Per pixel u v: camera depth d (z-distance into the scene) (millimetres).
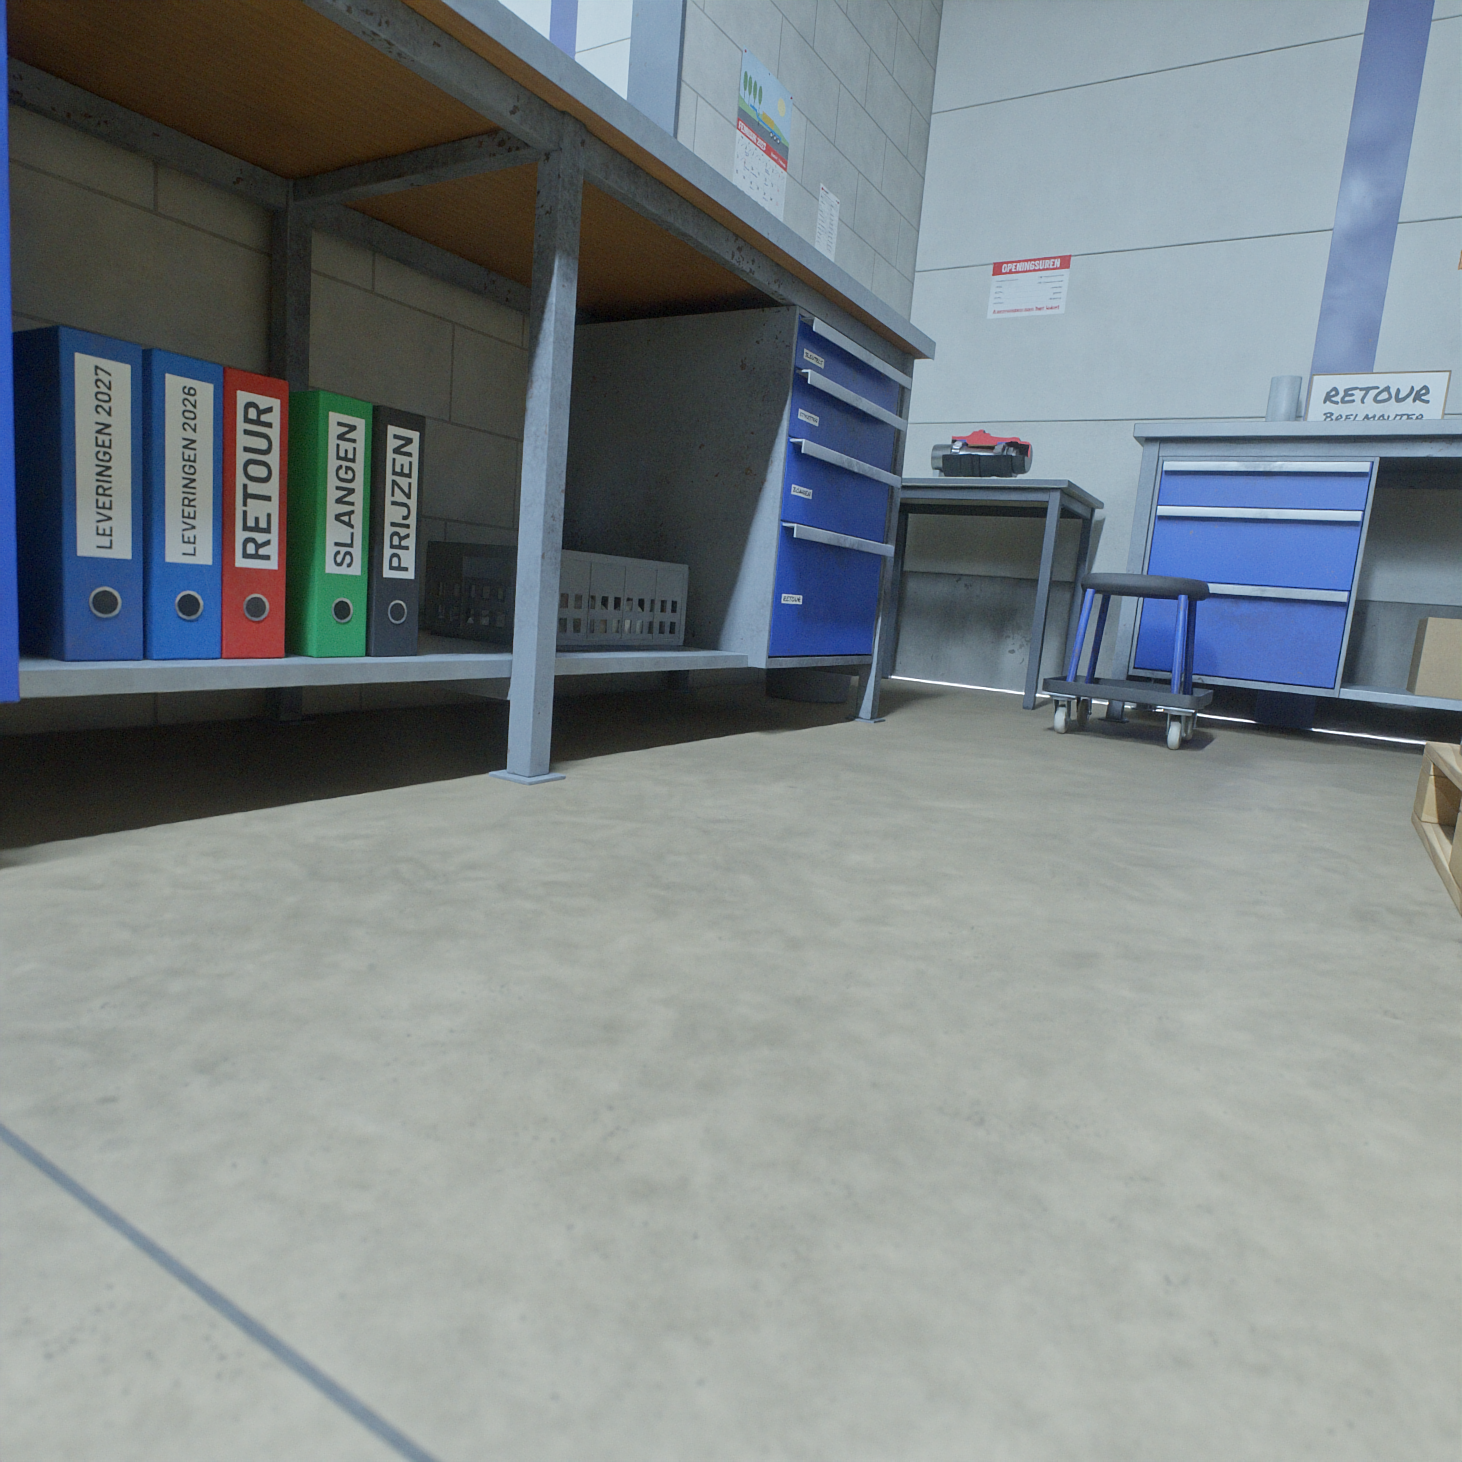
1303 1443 356
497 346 2084
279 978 678
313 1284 394
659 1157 503
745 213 1583
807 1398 359
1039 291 3645
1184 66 3338
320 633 1174
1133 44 3410
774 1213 465
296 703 1719
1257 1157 551
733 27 2629
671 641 1900
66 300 1383
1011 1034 688
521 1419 339
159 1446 317
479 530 2118
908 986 760
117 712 1527
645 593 1808
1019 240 3669
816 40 2999
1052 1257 450
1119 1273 443
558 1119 531
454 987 688
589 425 2146
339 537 1176
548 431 1326
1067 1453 344
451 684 1470
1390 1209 511
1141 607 2937
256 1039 590
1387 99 3044
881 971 786
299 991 660
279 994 653
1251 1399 375
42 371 915
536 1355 368
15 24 1160
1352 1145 573
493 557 1644
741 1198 475
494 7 1096
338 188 1513
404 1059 581
